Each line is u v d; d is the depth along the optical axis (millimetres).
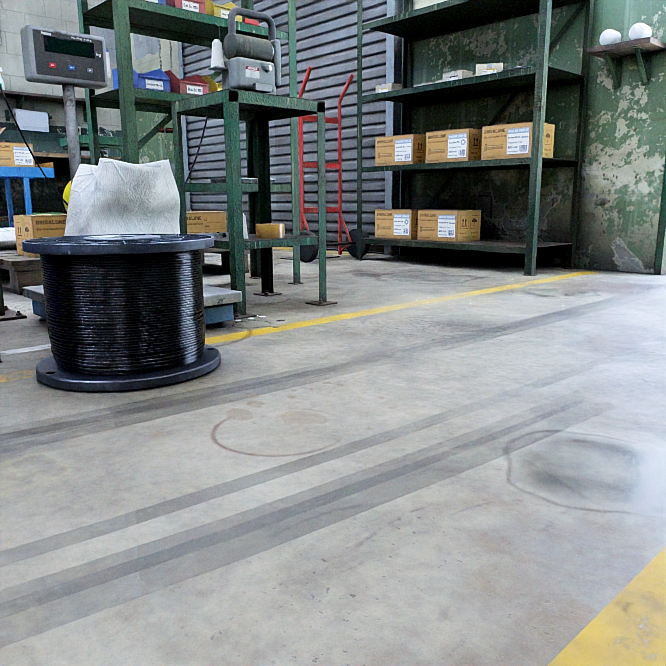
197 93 2443
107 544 707
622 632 558
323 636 556
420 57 4004
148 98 2280
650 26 3006
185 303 1354
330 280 3013
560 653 533
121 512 780
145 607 597
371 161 4369
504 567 659
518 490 833
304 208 3944
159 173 1818
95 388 1264
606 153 3246
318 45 4584
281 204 5169
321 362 1494
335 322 1981
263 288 2573
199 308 1412
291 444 994
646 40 2846
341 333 1817
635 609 590
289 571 654
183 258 1340
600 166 3278
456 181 3946
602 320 1987
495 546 699
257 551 692
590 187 3333
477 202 3857
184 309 1352
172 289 1320
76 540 716
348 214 4622
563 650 537
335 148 4604
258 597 611
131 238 1334
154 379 1290
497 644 545
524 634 557
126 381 1268
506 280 2975
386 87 3746
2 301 2070
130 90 2226
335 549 695
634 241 3210
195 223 3198
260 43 2133
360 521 755
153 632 563
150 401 1211
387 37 4067
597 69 3216
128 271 1257
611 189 3255
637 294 2519
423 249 4220
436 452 959
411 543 706
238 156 1983
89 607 598
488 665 520
